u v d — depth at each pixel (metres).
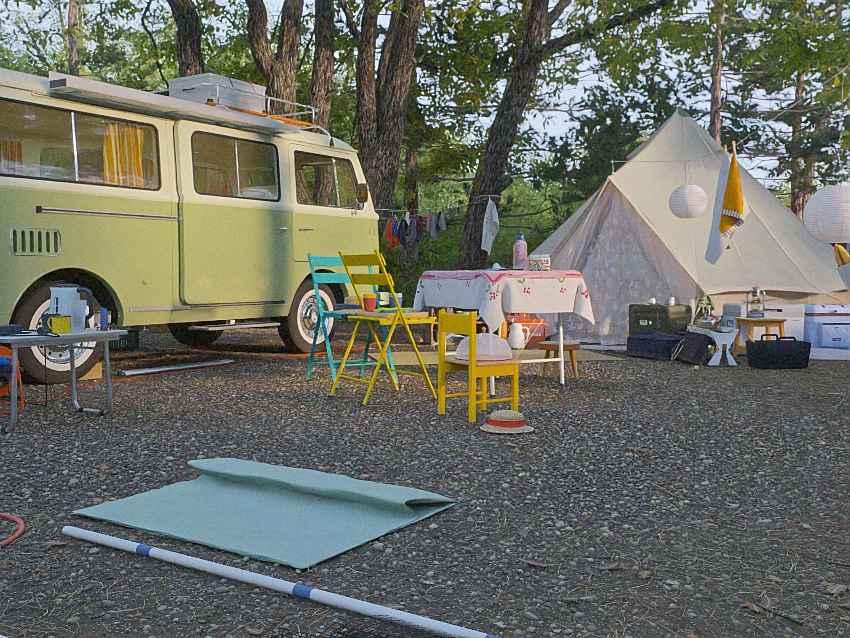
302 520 2.474
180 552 2.250
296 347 7.413
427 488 2.892
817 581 2.033
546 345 5.660
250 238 6.666
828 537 2.393
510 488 2.907
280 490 2.776
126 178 5.986
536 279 4.820
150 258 5.969
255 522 2.457
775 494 2.848
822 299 8.232
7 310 5.149
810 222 5.437
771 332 7.355
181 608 1.882
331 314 5.276
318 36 12.466
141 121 5.934
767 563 2.170
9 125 6.745
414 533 2.384
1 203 5.094
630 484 2.942
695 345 6.652
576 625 1.782
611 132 15.639
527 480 2.991
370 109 12.395
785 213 9.085
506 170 15.576
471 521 2.513
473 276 4.854
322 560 2.152
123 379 5.688
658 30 10.921
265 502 2.654
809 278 8.172
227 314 6.608
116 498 2.793
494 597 1.942
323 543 2.258
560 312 5.063
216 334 8.429
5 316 5.144
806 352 6.385
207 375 5.991
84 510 2.585
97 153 5.877
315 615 1.841
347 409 4.544
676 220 8.484
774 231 8.668
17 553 2.253
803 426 4.087
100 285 5.927
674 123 9.631
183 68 12.616
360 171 7.931
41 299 5.397
